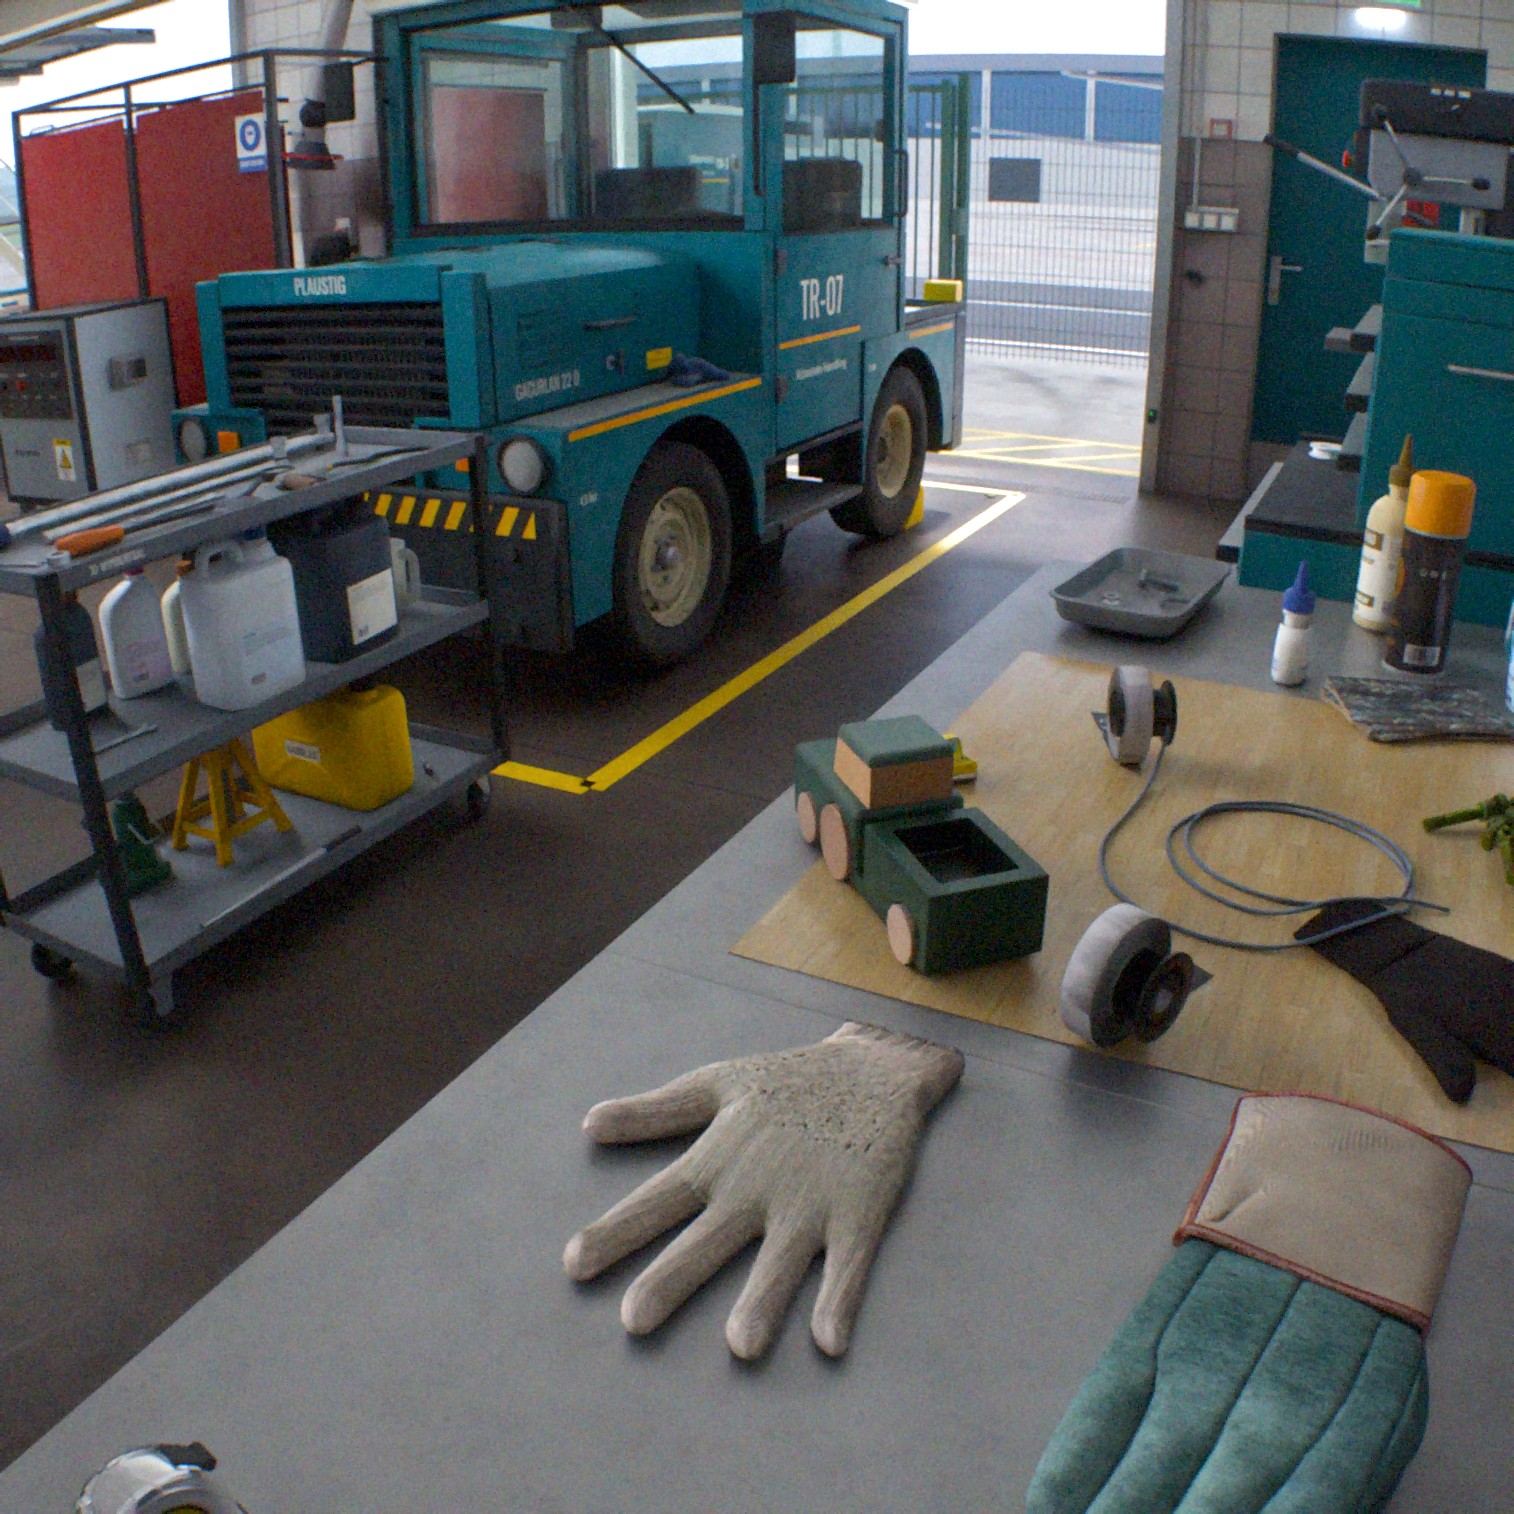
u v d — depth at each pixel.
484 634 2.768
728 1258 0.578
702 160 8.351
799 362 3.993
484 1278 0.574
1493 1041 0.692
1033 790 1.026
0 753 2.121
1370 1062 0.704
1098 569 1.484
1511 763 1.066
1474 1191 0.604
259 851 2.517
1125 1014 0.702
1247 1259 0.541
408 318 3.022
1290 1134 0.613
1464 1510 0.439
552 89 6.452
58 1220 1.750
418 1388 0.515
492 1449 0.488
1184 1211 0.607
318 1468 0.474
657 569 3.605
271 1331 0.538
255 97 4.945
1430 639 1.233
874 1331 0.547
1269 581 1.578
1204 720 1.152
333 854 2.447
